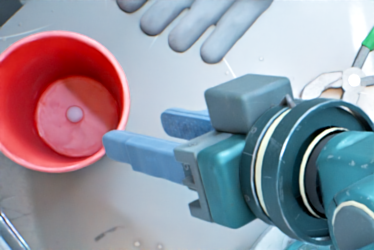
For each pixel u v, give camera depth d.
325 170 0.347
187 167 0.406
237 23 0.696
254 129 0.371
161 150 0.426
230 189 0.372
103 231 0.687
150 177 0.694
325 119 0.369
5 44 0.679
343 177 0.340
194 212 0.401
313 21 0.719
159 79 0.697
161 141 0.440
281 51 0.714
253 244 0.701
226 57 0.706
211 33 0.701
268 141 0.356
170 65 0.699
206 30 0.704
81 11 0.689
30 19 0.683
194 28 0.693
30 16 0.683
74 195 0.685
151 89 0.696
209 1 0.697
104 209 0.688
